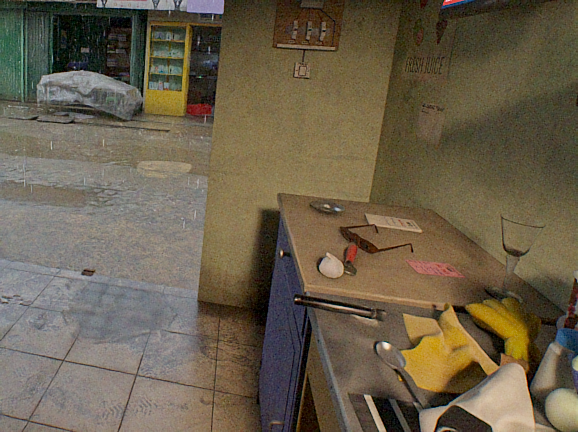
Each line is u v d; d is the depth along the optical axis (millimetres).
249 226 2252
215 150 2210
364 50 1984
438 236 1208
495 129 1148
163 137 7159
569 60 909
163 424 1564
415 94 1682
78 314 2193
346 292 887
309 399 893
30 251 2844
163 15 9357
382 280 938
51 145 6108
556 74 944
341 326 763
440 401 600
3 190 4053
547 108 962
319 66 2035
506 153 1092
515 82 1083
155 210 3774
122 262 2774
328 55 2018
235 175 2215
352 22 1971
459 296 888
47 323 2106
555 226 905
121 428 1536
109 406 1630
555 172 920
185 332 2103
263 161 2173
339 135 2077
